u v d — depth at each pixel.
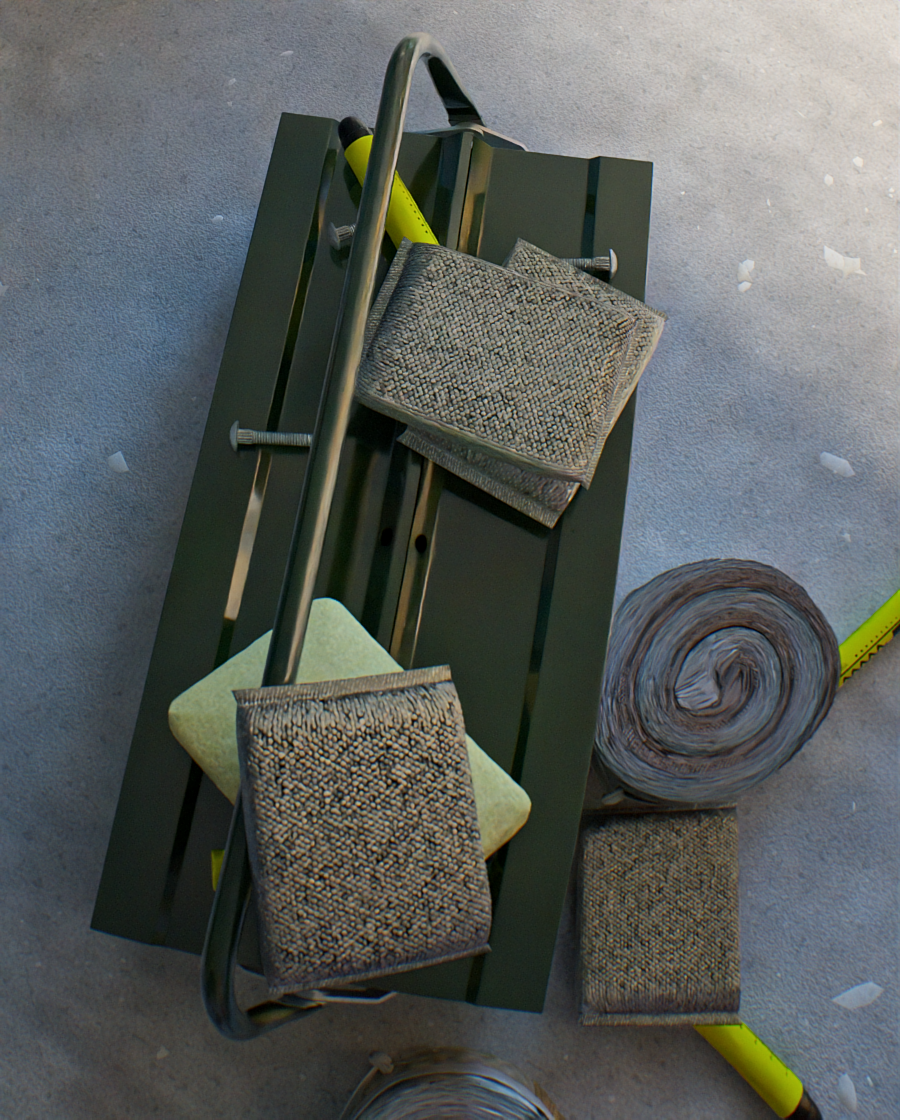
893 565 0.553
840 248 0.663
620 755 0.460
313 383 0.537
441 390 0.482
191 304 0.668
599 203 0.577
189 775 0.432
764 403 0.614
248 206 0.702
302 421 0.527
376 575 0.480
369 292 0.460
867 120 0.712
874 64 0.735
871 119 0.712
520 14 0.771
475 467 0.489
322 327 0.552
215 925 0.323
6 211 0.708
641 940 0.426
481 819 0.363
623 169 0.586
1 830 0.499
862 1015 0.418
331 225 0.562
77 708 0.539
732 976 0.408
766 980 0.432
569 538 0.485
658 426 0.612
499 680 0.456
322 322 0.554
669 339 0.640
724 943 0.420
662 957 0.418
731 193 0.689
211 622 0.472
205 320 0.663
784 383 0.620
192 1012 0.442
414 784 0.348
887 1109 0.398
